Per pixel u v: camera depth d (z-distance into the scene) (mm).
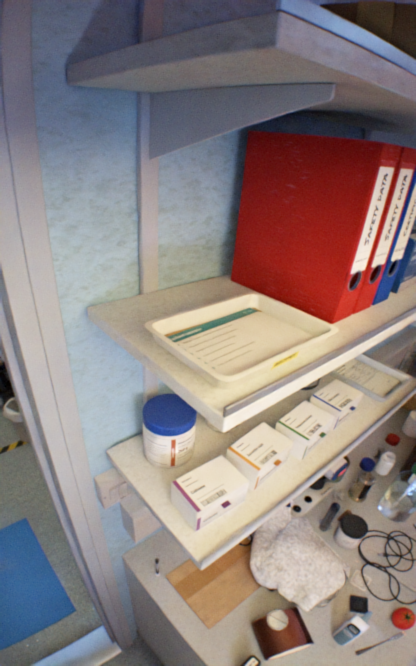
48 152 363
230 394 330
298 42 166
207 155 490
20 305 415
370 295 506
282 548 828
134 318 450
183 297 516
